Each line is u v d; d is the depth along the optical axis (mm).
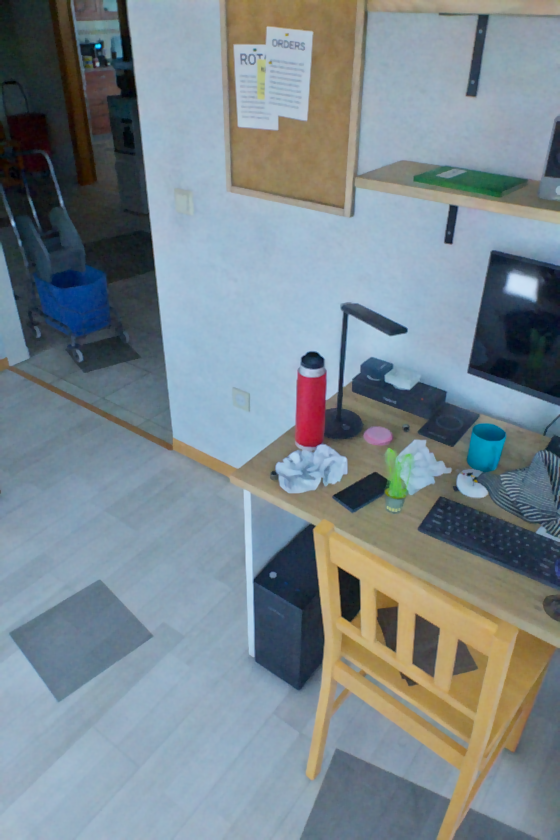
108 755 1720
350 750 1738
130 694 1870
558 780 1677
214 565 2297
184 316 2439
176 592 2191
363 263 1858
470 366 1621
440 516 1415
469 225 1621
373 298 1891
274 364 2263
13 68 6502
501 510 1459
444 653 1149
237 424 2538
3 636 2034
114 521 2483
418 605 1097
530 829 1578
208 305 2331
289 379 2251
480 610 1568
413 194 1421
